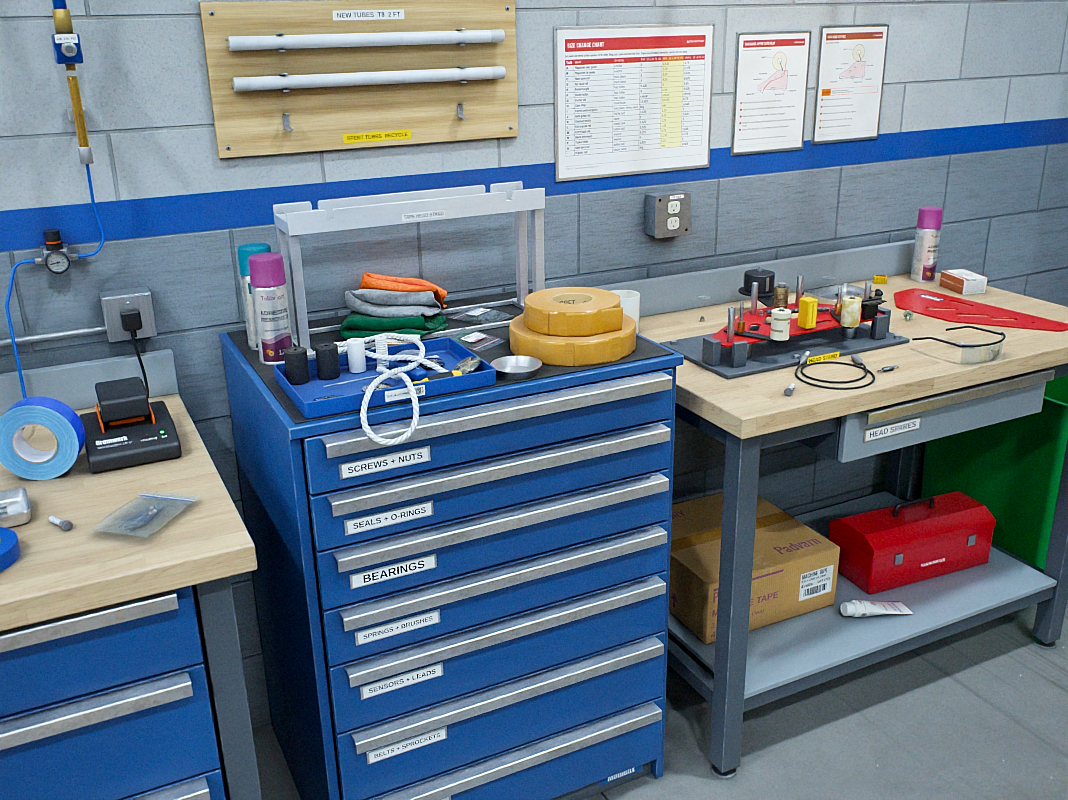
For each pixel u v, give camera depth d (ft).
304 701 6.458
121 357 6.682
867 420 6.770
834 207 9.153
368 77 6.802
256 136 6.693
